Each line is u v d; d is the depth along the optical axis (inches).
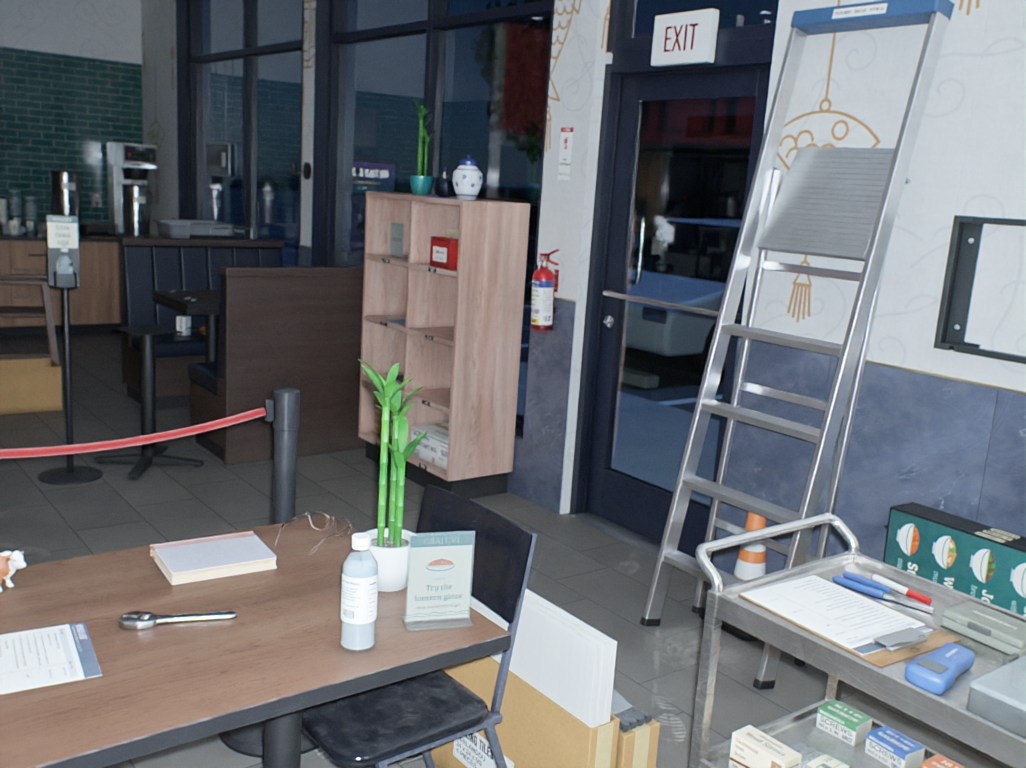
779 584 78.51
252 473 208.51
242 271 205.96
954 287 127.17
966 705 61.86
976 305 125.45
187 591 79.18
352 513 188.04
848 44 137.15
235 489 197.67
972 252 125.01
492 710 89.74
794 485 149.03
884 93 133.38
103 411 251.10
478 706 87.93
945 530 122.86
